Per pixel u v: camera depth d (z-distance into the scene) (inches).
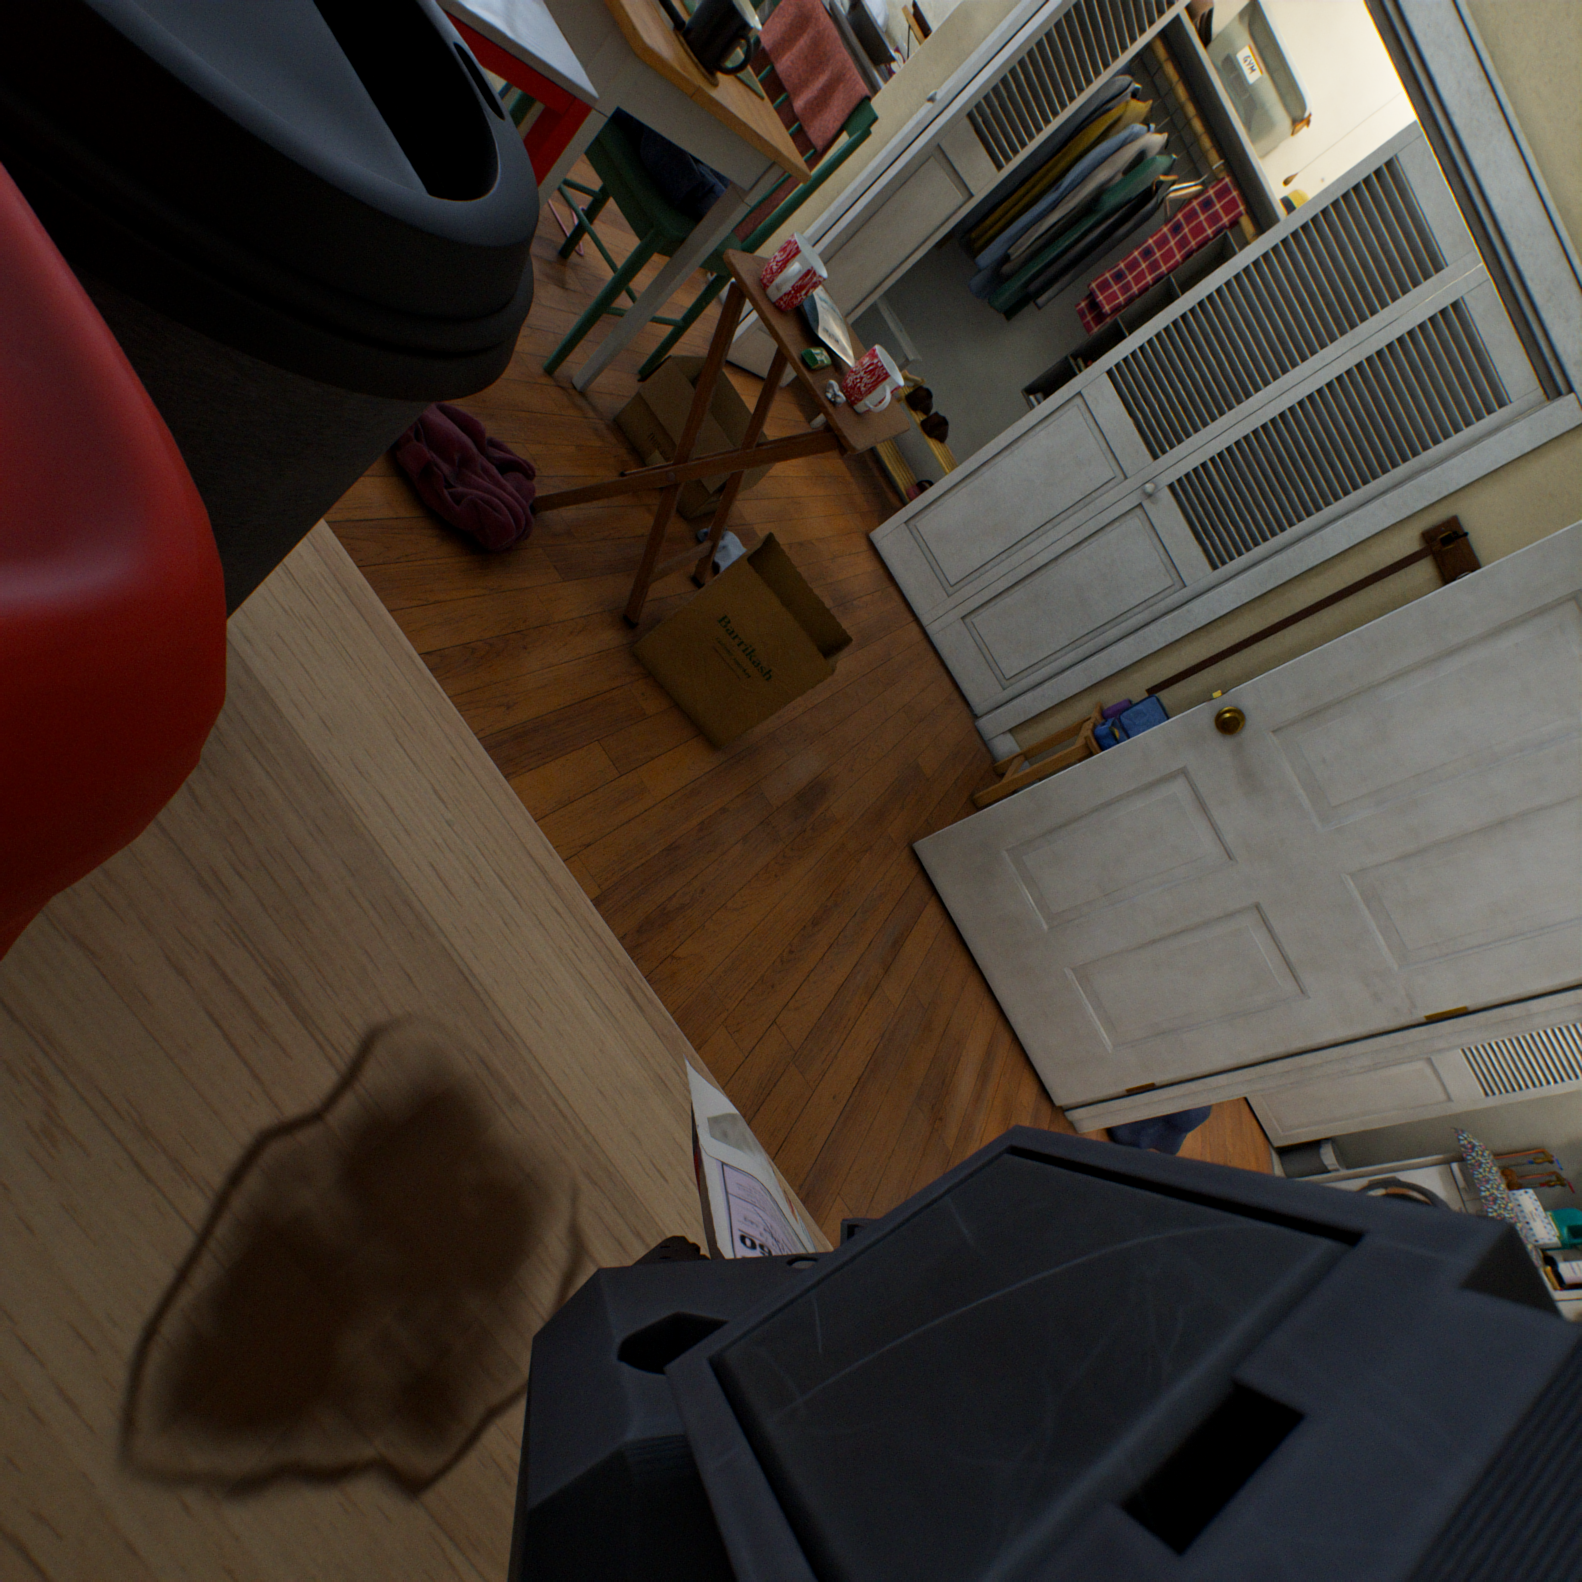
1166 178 106.32
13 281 2.10
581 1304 3.11
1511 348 90.76
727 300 54.67
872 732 99.09
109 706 1.98
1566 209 84.48
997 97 91.48
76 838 2.27
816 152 76.12
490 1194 8.31
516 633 59.11
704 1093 5.81
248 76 3.80
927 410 131.36
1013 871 89.10
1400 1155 160.24
